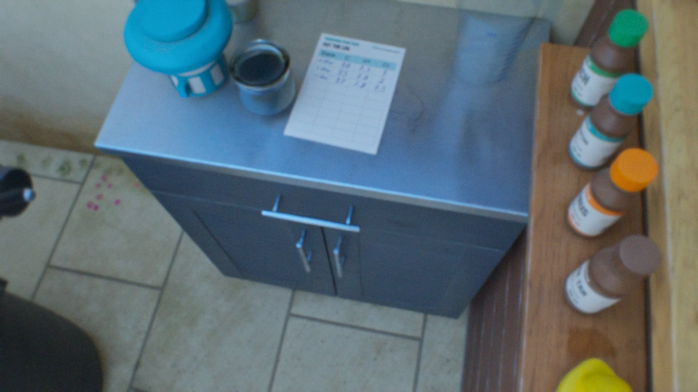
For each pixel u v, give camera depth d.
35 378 1.161
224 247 1.294
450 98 0.839
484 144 0.802
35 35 1.246
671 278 0.418
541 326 0.470
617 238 0.502
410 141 0.809
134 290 1.637
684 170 0.457
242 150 0.812
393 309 1.584
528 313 0.475
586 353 0.459
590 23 0.782
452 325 1.558
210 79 0.827
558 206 0.518
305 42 0.897
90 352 1.449
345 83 0.856
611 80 0.513
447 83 0.852
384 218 0.916
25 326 1.179
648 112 0.510
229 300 1.613
